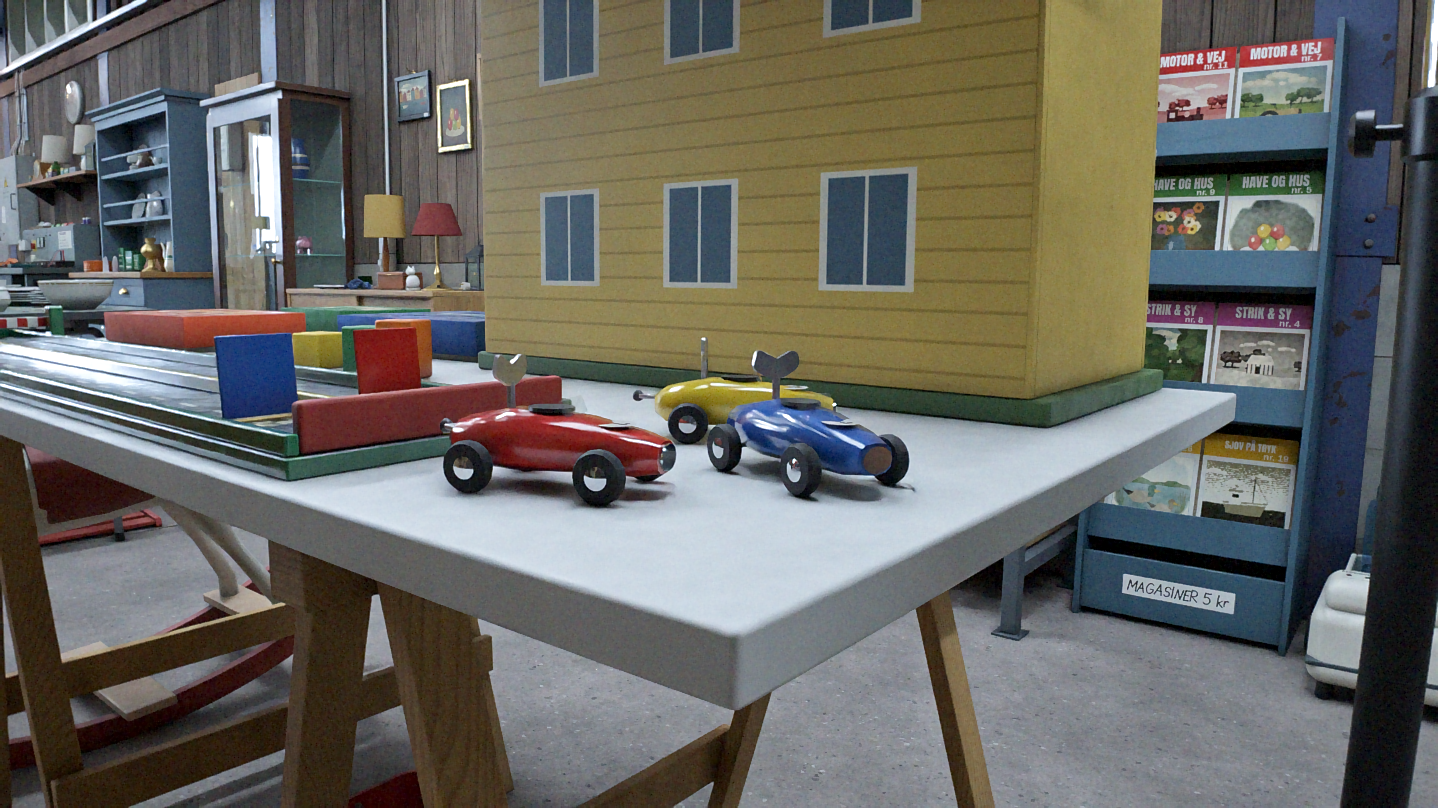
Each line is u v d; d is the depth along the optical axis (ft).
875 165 2.423
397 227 14.207
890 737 5.766
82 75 23.200
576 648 1.079
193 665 6.637
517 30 3.200
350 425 1.656
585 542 1.237
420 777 1.789
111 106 19.671
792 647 1.011
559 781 5.214
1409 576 1.507
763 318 2.687
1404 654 1.522
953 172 2.295
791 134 2.569
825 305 2.557
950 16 2.258
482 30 3.314
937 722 5.965
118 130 21.078
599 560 1.159
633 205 2.949
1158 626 7.633
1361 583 6.055
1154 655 7.032
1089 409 2.449
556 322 3.218
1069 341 2.425
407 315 4.271
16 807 4.740
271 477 1.603
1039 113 2.153
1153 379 2.950
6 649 6.792
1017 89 2.177
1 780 4.391
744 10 2.622
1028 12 2.142
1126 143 2.683
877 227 2.438
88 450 2.031
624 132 2.943
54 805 3.481
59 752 3.562
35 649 3.572
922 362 2.398
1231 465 7.510
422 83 14.307
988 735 5.789
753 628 0.954
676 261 2.864
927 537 1.276
